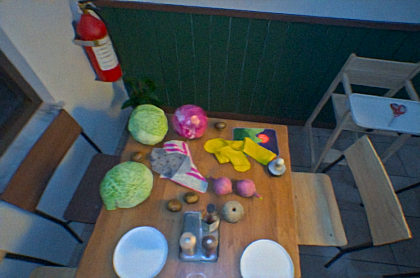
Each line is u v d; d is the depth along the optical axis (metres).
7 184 0.889
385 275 1.442
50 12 1.104
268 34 1.464
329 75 1.667
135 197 0.818
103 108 1.677
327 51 1.518
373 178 1.025
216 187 0.905
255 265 0.794
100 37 1.274
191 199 0.885
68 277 1.011
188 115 0.992
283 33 1.449
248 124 1.172
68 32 1.236
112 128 1.847
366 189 1.055
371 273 1.458
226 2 1.342
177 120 1.004
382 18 1.332
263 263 0.798
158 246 0.819
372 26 1.351
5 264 1.003
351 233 1.597
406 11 1.293
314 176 1.340
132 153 1.050
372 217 0.993
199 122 1.007
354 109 1.258
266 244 0.835
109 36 1.350
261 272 0.782
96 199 1.218
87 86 1.454
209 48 1.586
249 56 1.607
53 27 1.130
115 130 1.904
